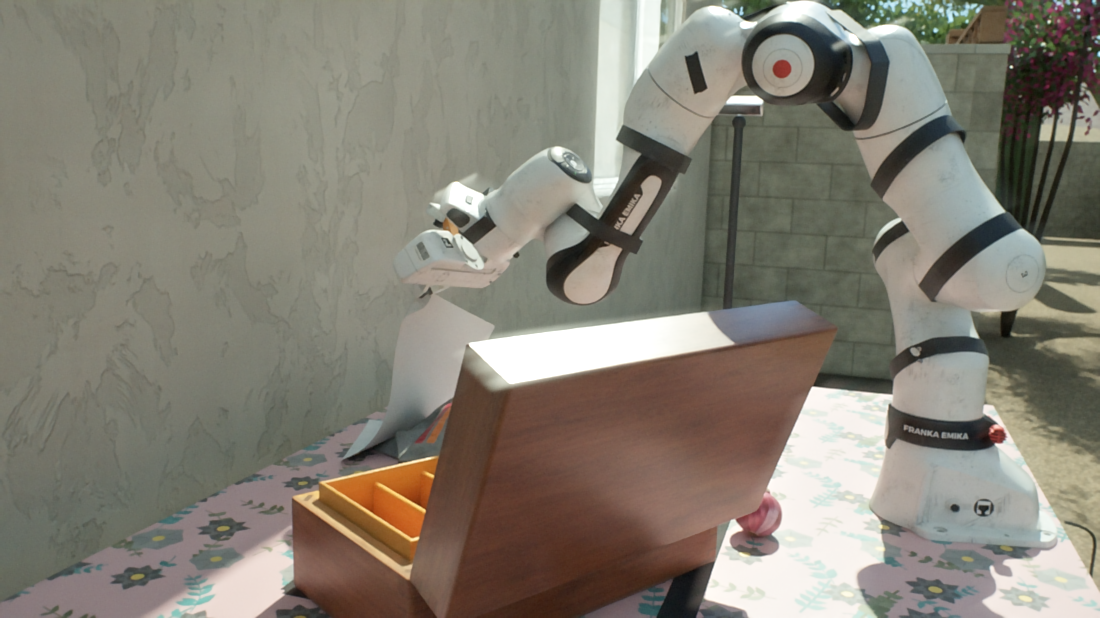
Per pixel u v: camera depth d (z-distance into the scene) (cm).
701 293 530.8
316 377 154.3
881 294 500.9
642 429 73.0
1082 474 365.2
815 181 502.9
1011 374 544.3
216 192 126.5
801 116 500.0
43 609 85.0
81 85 103.2
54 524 104.7
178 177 119.2
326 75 149.5
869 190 494.6
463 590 68.5
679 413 75.3
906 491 111.6
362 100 160.7
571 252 117.8
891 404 116.8
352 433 142.0
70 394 105.4
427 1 180.6
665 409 73.6
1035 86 581.7
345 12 153.2
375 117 165.4
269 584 91.7
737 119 173.2
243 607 86.9
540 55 243.9
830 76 98.9
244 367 135.6
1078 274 1116.1
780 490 123.3
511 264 236.6
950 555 104.0
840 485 126.0
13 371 97.9
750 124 509.4
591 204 124.2
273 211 139.1
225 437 132.8
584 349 67.6
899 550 105.0
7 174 95.2
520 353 64.3
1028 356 600.1
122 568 93.9
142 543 100.0
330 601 84.7
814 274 510.8
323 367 156.1
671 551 94.7
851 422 157.5
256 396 139.0
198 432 127.1
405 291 182.2
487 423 62.4
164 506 121.8
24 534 100.9
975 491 108.9
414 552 76.7
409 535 88.1
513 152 231.3
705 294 532.4
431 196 189.6
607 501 75.1
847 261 504.0
